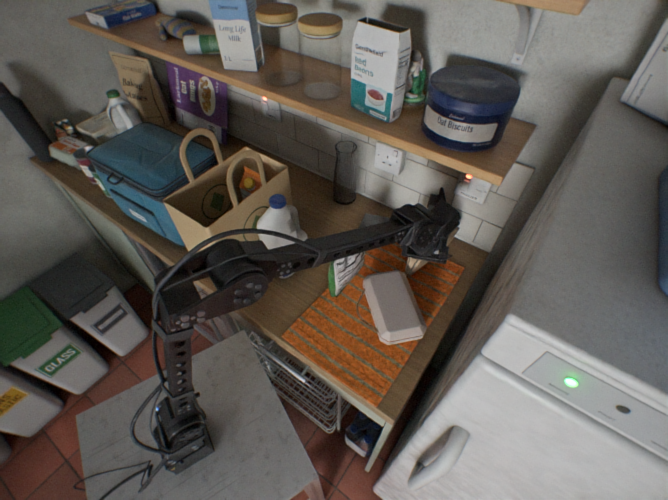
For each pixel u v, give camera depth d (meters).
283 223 0.836
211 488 0.734
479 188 0.913
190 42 0.959
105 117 1.391
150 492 0.728
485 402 0.396
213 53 0.987
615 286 0.304
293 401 1.516
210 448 0.755
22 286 1.535
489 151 0.681
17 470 1.433
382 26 0.669
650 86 0.476
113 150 0.956
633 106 0.507
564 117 0.711
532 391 0.336
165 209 0.907
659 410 0.255
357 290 0.942
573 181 0.399
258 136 1.352
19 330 1.335
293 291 0.944
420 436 0.609
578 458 0.356
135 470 0.754
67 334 1.418
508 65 0.711
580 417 0.320
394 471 0.903
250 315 0.896
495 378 0.353
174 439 0.646
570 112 0.699
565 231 0.347
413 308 0.848
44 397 1.479
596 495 0.382
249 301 0.482
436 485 0.749
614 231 0.347
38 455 1.470
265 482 0.742
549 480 0.425
